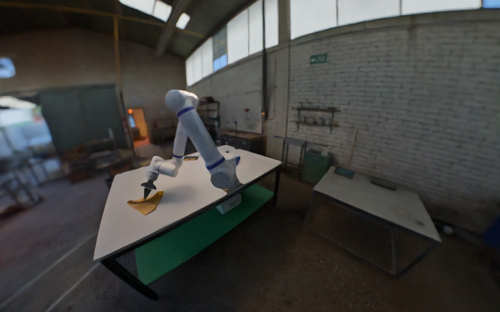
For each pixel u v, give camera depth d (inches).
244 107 145.85
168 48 190.83
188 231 46.78
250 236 54.81
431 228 20.04
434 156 41.64
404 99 47.90
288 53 88.73
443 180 38.96
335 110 74.16
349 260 37.96
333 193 43.47
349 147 79.37
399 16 34.94
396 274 24.67
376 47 49.22
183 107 26.91
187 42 175.74
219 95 174.82
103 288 23.95
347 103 72.76
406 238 38.81
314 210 65.18
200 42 175.47
